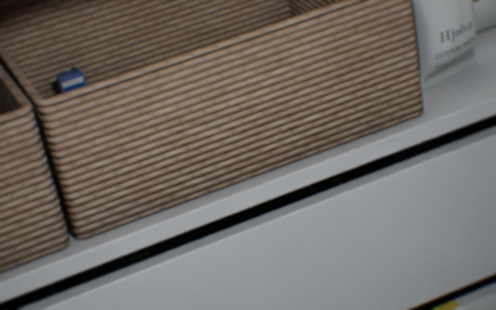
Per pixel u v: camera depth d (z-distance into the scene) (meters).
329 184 1.285
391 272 1.217
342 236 1.176
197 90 1.072
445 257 1.237
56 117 1.030
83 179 1.061
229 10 1.385
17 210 1.044
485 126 1.449
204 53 1.060
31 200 1.046
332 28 1.102
